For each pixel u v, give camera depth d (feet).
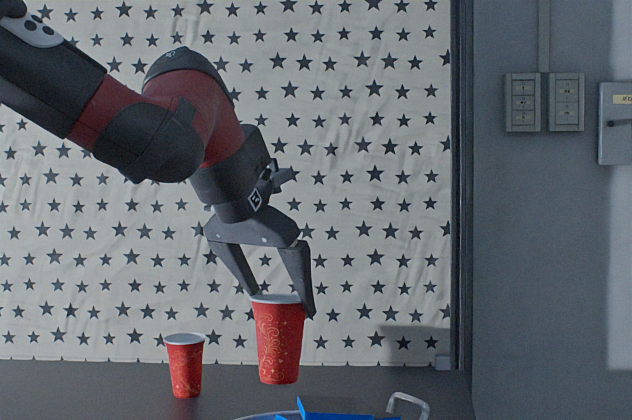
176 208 6.091
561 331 6.305
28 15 2.783
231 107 3.395
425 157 5.904
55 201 6.164
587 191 6.187
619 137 5.988
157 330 6.193
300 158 5.979
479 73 6.178
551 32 6.101
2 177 6.181
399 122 5.896
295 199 6.011
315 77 5.915
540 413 6.380
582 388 6.332
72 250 6.189
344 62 5.888
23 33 2.727
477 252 6.306
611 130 5.988
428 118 5.876
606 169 6.159
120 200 6.121
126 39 6.002
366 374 5.883
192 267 6.123
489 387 6.397
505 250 6.285
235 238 3.663
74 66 2.780
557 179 6.199
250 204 3.534
